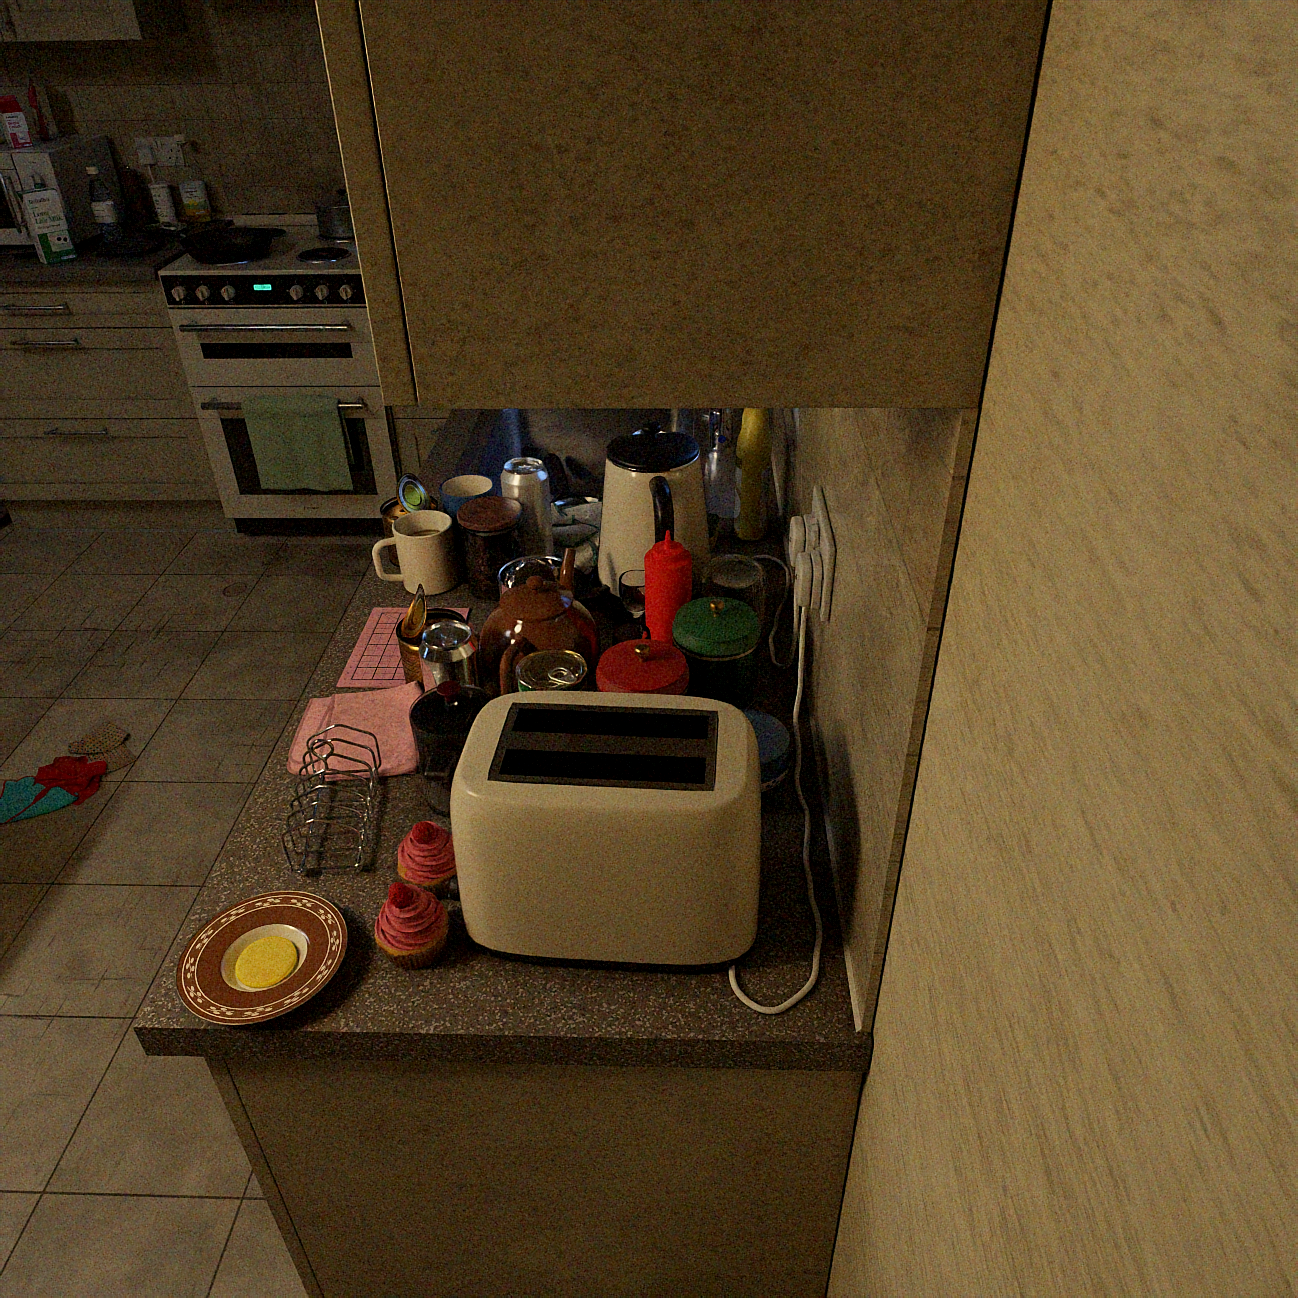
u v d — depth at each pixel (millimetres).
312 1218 1066
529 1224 1057
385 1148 984
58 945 2092
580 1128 953
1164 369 337
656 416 2027
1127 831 363
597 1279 1119
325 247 3136
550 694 929
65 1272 1574
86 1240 1612
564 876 845
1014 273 494
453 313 529
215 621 3090
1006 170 482
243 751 2588
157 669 2889
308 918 942
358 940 943
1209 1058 305
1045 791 446
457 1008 881
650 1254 1083
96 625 3082
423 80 470
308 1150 991
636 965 899
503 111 476
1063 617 426
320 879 1005
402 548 1400
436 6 453
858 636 882
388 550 1508
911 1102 707
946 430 583
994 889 519
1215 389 304
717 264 511
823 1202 1011
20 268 2973
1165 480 336
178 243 3188
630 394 551
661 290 519
